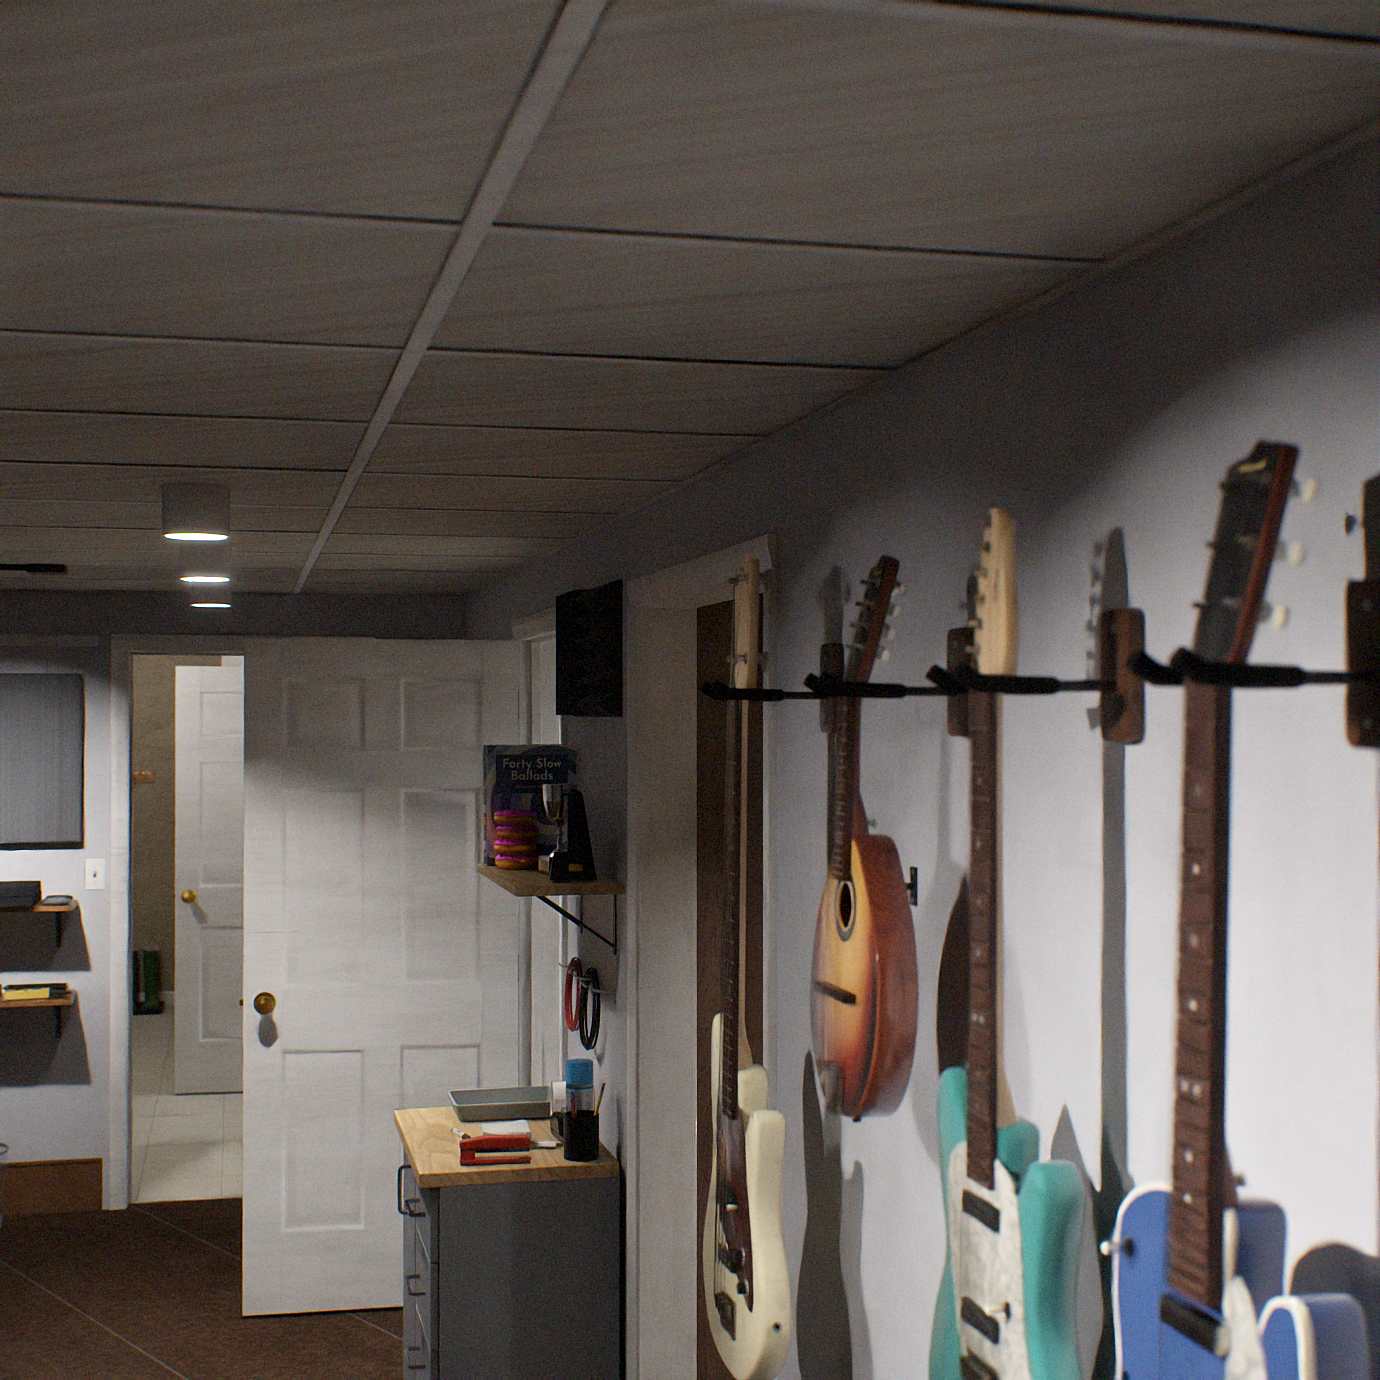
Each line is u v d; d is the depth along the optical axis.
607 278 1.964
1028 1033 2.108
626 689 4.281
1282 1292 1.392
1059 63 1.314
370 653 5.767
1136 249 1.825
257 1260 5.683
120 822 6.956
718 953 4.295
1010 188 1.627
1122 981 1.886
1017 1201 1.756
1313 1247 1.551
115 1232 6.632
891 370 2.504
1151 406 1.829
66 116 1.432
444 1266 4.169
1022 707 2.127
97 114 1.427
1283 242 1.599
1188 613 1.757
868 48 1.285
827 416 2.831
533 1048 5.887
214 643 7.039
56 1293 5.933
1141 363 1.849
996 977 1.806
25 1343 5.461
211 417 2.896
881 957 2.125
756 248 1.827
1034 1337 1.721
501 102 1.400
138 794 11.789
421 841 5.794
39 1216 6.843
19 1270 6.178
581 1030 4.662
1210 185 1.618
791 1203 3.004
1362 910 1.484
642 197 1.657
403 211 1.702
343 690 5.754
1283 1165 1.595
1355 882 1.494
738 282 1.983
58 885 6.916
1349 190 1.504
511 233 1.770
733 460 3.340
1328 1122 1.530
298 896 5.720
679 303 2.085
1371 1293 1.471
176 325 2.200
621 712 4.320
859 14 1.222
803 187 1.625
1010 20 1.227
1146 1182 1.835
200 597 6.073
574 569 4.942
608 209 1.696
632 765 4.157
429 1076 5.792
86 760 6.943
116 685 6.955
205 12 1.221
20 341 2.295
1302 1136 1.567
